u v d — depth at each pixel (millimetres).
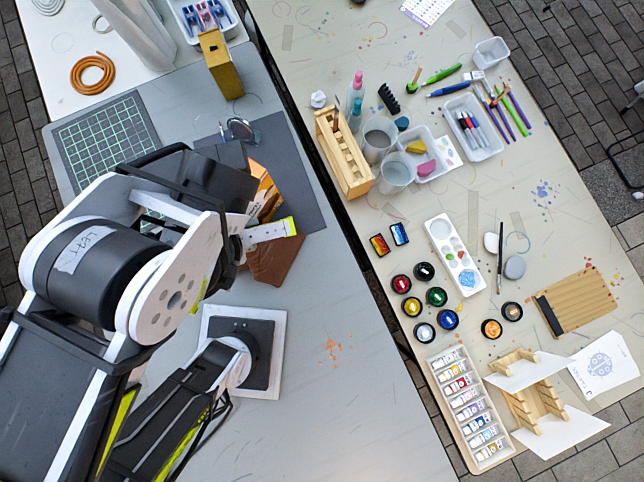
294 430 547
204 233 154
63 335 131
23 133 1448
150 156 190
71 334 131
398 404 552
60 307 134
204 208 188
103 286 124
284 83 701
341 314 578
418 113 684
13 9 1561
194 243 147
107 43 722
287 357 567
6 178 1412
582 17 1514
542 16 1517
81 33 727
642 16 1514
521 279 624
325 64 706
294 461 539
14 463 122
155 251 148
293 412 552
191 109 648
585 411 583
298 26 723
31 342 130
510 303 607
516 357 591
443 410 586
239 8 1542
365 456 539
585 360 594
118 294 133
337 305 581
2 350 128
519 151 667
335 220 607
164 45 665
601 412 1225
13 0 1574
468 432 560
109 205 160
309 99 692
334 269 592
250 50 669
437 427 1224
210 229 159
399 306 618
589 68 1471
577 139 1411
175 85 658
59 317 146
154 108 649
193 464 540
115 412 124
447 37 714
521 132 674
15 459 122
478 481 1191
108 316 132
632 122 1422
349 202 653
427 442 541
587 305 611
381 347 568
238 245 267
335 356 566
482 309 615
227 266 214
